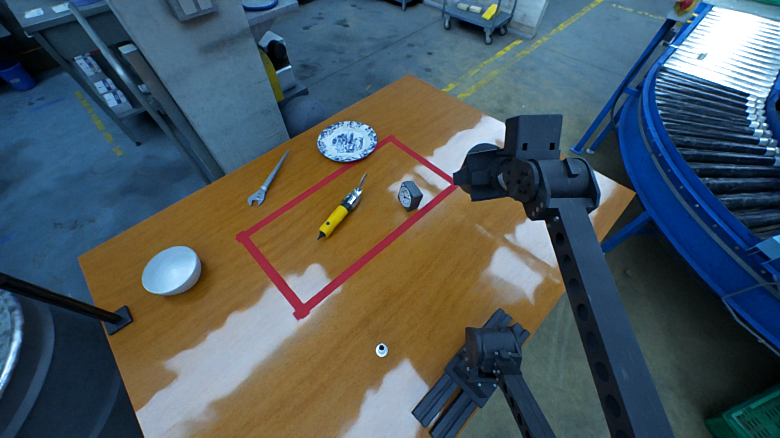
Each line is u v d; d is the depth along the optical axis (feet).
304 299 2.744
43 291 2.041
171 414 2.245
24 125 8.259
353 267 2.921
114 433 2.903
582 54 9.970
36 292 1.997
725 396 4.302
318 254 3.012
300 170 3.700
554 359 4.622
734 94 5.218
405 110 4.371
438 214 3.274
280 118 4.995
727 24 6.729
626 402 0.791
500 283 2.800
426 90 4.659
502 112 8.230
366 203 3.381
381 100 4.526
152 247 3.094
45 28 5.440
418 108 4.393
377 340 2.525
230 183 3.595
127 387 2.354
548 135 1.288
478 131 4.069
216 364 2.439
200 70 3.718
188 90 3.755
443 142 3.953
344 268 2.918
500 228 3.154
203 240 3.133
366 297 2.744
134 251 3.070
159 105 3.970
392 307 2.686
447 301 2.709
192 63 3.612
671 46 5.692
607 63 9.613
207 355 2.480
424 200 3.391
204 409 2.260
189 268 2.914
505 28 10.573
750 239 3.453
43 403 2.294
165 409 2.264
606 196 3.378
